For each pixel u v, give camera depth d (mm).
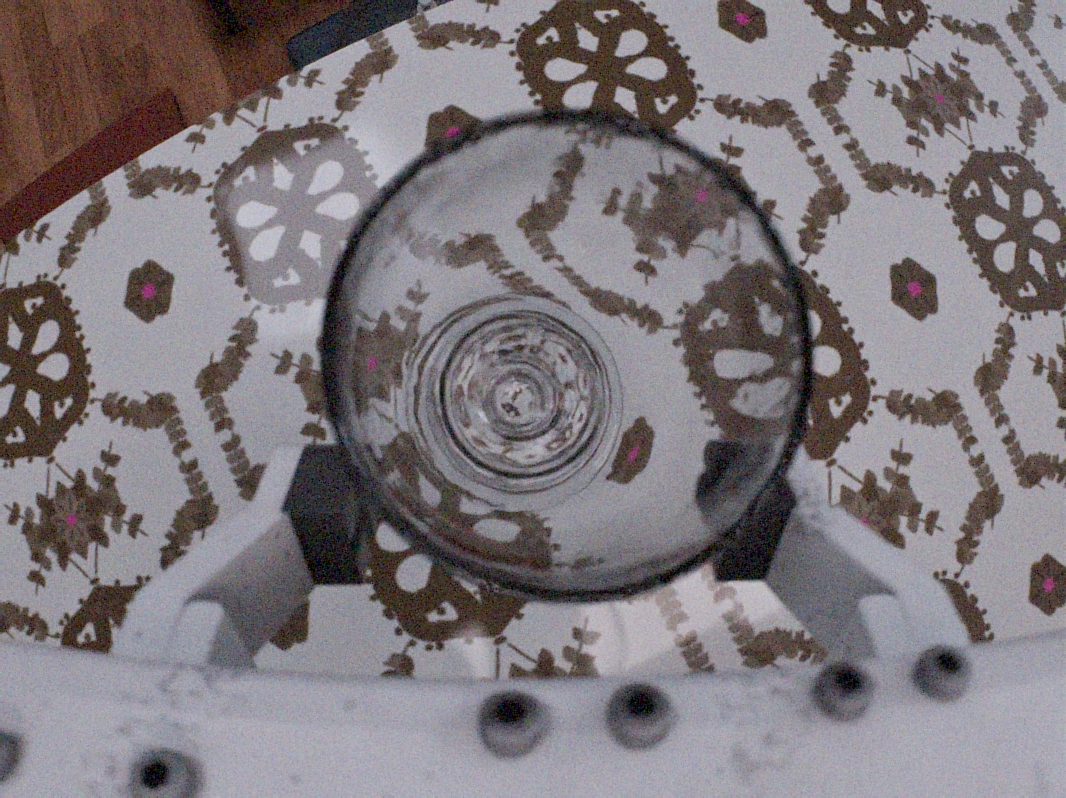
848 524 89
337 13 1074
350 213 349
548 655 320
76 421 335
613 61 361
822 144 355
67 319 342
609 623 322
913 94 360
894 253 346
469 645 320
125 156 1057
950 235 348
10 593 322
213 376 338
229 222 349
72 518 328
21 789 50
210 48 1139
